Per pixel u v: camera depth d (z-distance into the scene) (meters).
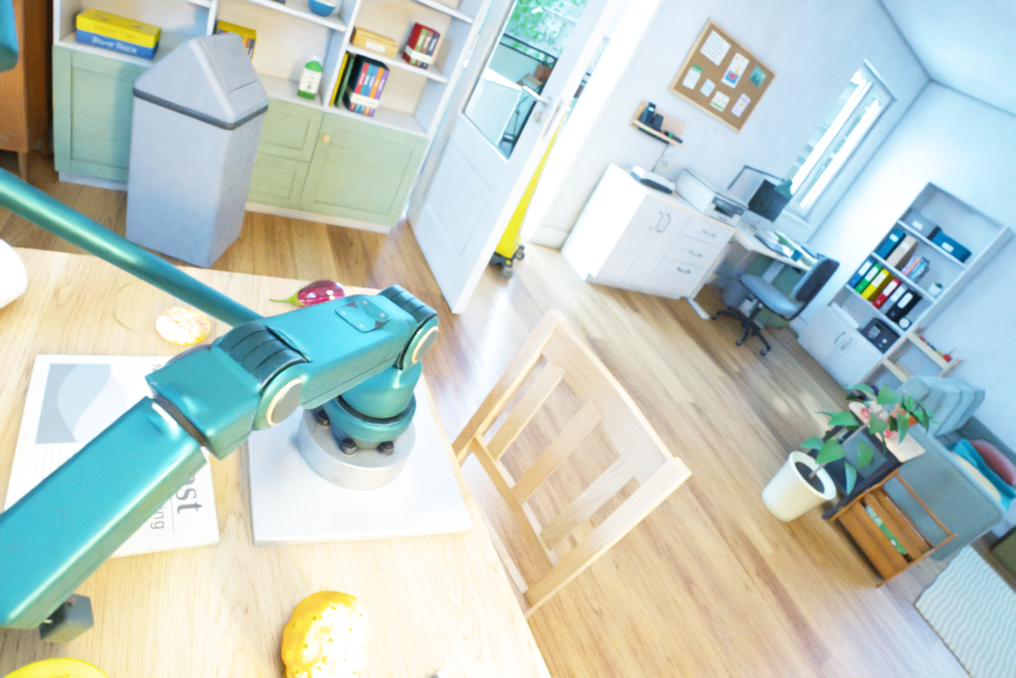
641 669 1.390
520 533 1.623
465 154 2.462
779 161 4.022
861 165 4.526
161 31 1.881
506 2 2.270
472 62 2.495
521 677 0.521
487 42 2.384
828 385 4.253
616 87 2.975
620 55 2.897
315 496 0.574
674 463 0.768
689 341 3.495
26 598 0.195
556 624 1.406
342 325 0.417
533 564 1.546
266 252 2.172
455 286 2.430
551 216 3.516
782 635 1.717
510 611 0.583
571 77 1.833
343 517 0.569
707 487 2.260
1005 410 3.495
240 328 0.322
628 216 3.149
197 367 0.293
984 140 3.694
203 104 1.528
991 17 2.485
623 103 3.092
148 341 0.641
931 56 3.562
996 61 2.925
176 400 0.266
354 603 0.434
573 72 1.821
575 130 3.201
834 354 4.435
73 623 0.270
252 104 1.697
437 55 2.433
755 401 3.238
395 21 2.249
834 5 3.121
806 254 4.314
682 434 2.520
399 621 0.517
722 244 3.686
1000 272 3.584
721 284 4.884
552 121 1.937
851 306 4.603
